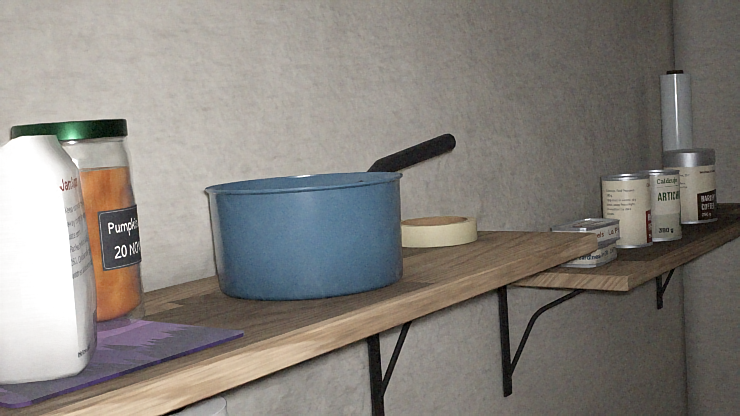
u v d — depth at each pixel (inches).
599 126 71.17
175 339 27.33
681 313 85.78
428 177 52.59
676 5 83.65
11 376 23.40
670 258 55.75
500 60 59.07
